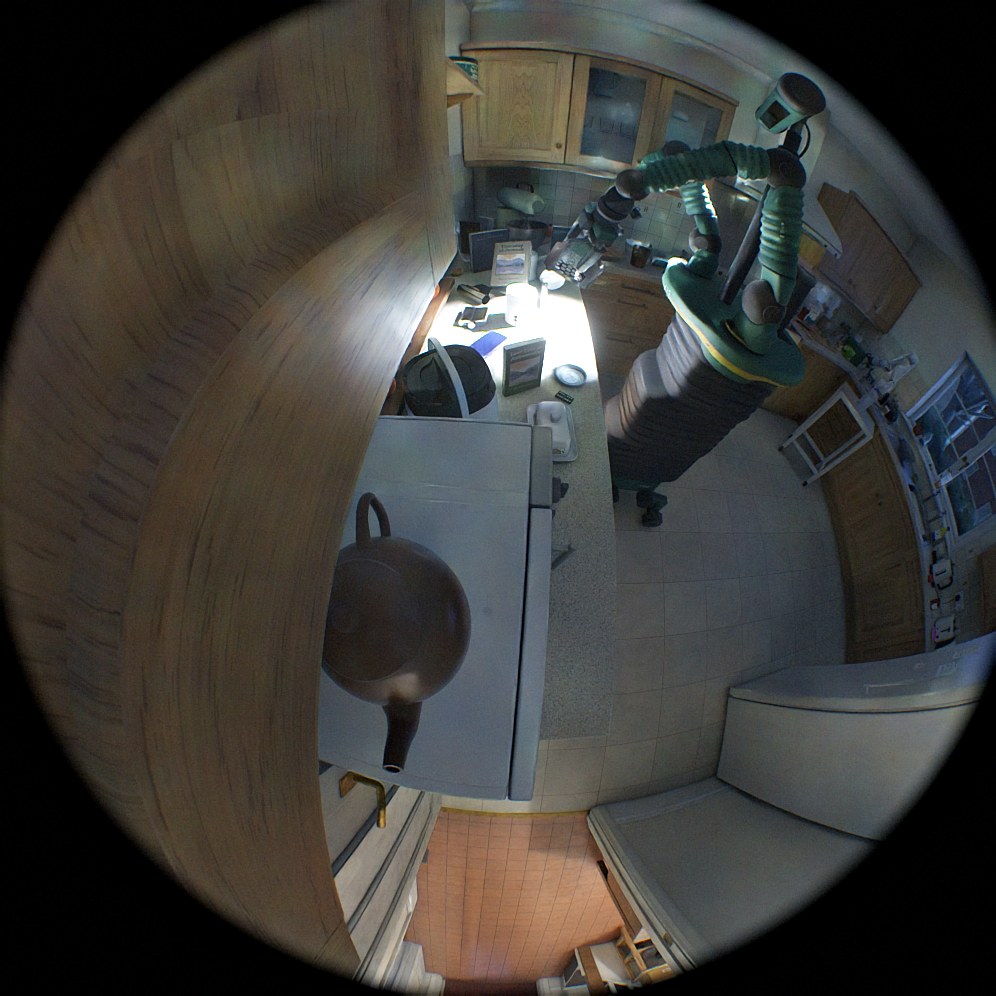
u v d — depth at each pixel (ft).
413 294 0.424
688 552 4.947
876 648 2.390
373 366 0.342
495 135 2.550
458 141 2.557
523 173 3.765
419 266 0.419
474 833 2.600
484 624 0.928
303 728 0.183
